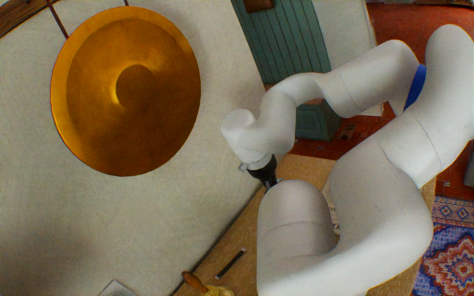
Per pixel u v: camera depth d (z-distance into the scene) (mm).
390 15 5279
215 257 642
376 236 172
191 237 633
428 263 1080
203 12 587
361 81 344
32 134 335
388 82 320
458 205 1236
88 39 329
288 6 2093
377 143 238
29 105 325
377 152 231
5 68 275
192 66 494
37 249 337
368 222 186
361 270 177
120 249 482
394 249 164
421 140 203
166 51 442
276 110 483
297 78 477
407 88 313
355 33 1911
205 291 479
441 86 192
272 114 479
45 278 341
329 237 254
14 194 308
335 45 2112
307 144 2506
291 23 2201
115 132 388
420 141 204
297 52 2381
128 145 409
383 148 230
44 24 317
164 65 443
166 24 436
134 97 399
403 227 164
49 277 349
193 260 644
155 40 421
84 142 349
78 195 411
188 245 627
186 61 479
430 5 5272
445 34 194
